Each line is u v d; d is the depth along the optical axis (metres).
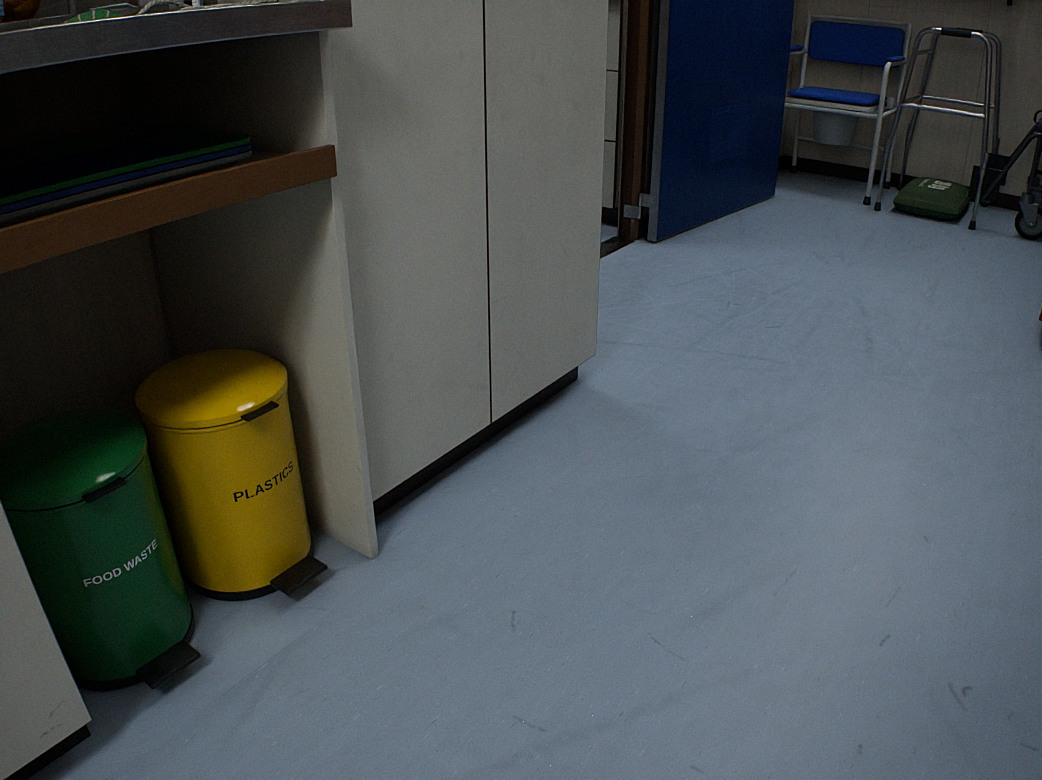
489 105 1.363
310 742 1.042
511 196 1.490
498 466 1.660
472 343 1.520
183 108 1.234
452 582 1.340
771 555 1.390
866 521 1.469
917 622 1.223
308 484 1.427
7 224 0.795
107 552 1.020
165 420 1.128
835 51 3.820
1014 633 1.183
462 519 1.498
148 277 1.476
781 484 1.587
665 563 1.378
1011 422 1.793
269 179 0.977
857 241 3.092
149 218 0.857
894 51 3.645
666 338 2.235
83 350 1.404
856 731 1.039
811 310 2.425
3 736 0.850
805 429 1.781
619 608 1.280
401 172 1.237
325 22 0.937
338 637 1.223
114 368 1.468
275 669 1.160
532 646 1.207
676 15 2.667
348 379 1.230
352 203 1.172
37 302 1.304
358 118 1.133
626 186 2.991
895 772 0.972
